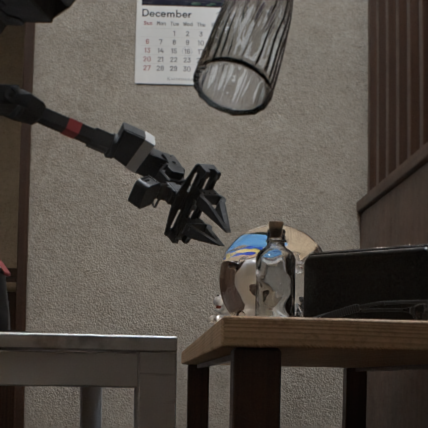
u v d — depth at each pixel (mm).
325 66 2622
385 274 1226
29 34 2576
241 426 983
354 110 2627
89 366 1084
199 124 2609
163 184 1847
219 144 2613
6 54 3888
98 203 2601
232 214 2617
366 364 1794
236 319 969
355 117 2627
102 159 2600
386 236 2330
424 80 2060
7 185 3896
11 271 3894
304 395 2632
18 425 2590
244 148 2616
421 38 2069
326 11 2620
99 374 1086
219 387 2622
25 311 2588
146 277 2609
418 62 2164
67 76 2592
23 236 2584
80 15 2591
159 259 2610
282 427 2631
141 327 2611
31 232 2594
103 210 2602
